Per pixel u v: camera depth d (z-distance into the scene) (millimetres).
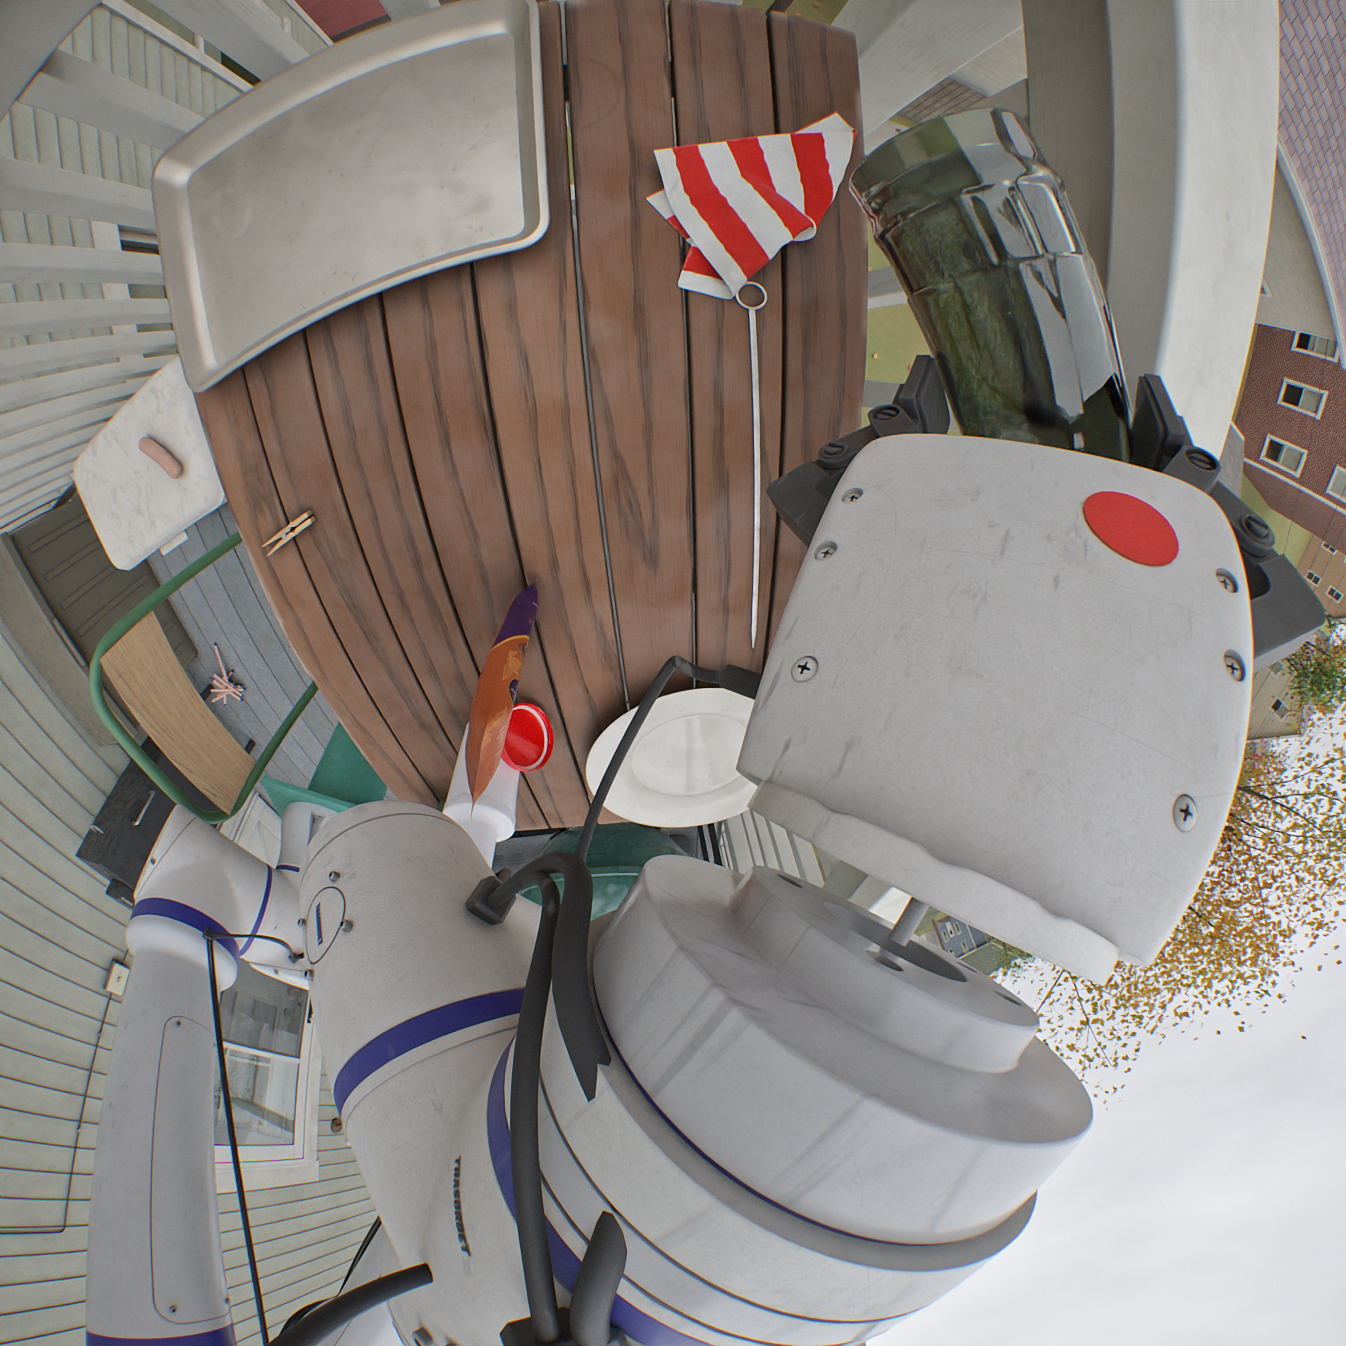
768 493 120
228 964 238
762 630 413
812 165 110
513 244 140
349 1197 783
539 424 256
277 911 356
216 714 1162
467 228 133
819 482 111
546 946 52
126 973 443
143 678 273
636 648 411
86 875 425
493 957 100
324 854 121
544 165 100
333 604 319
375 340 176
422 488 271
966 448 67
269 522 245
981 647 50
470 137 76
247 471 206
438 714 434
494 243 146
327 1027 67
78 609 382
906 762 51
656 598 375
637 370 237
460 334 193
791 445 287
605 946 53
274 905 356
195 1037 140
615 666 422
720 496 315
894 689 57
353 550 290
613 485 299
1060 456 52
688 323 216
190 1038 134
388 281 135
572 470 286
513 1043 52
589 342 217
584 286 185
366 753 462
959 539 59
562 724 470
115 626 215
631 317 207
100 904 450
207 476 372
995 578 52
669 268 181
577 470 287
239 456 193
